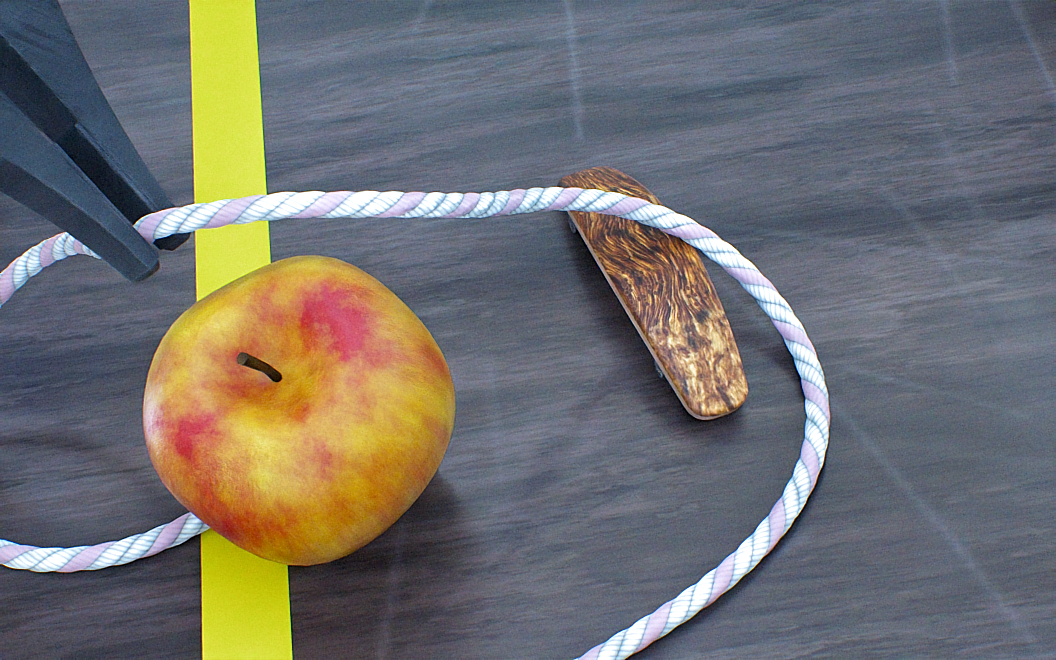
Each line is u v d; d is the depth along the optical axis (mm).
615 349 536
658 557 487
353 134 608
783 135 589
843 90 600
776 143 587
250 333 457
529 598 482
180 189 597
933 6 623
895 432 507
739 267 530
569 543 492
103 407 539
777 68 610
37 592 498
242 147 608
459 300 554
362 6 651
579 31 632
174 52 644
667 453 509
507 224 574
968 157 575
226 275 570
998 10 619
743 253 557
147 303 565
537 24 636
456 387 532
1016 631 463
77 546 506
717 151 587
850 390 518
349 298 453
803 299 542
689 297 522
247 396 454
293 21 649
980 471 496
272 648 479
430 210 471
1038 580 472
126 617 490
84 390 544
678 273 526
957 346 525
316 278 454
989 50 606
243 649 479
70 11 664
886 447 504
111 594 495
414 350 460
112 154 458
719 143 589
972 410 510
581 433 517
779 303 526
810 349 520
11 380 549
